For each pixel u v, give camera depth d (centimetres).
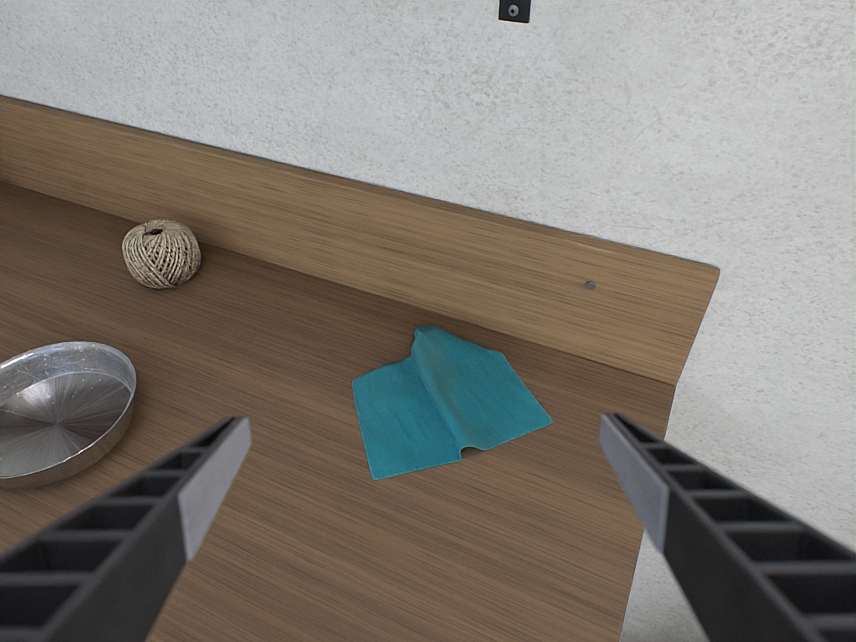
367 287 68.7
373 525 47.5
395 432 54.1
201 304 67.4
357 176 61.9
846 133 41.4
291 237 68.9
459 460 51.8
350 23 51.9
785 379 55.2
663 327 55.0
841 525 63.2
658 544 10.9
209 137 67.5
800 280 49.0
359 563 45.2
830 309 49.4
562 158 51.2
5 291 69.1
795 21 38.8
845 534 63.7
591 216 53.4
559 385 58.4
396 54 51.8
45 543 8.9
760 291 51.0
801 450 59.4
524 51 47.1
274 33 55.7
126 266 67.8
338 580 44.2
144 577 9.1
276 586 43.9
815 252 47.1
